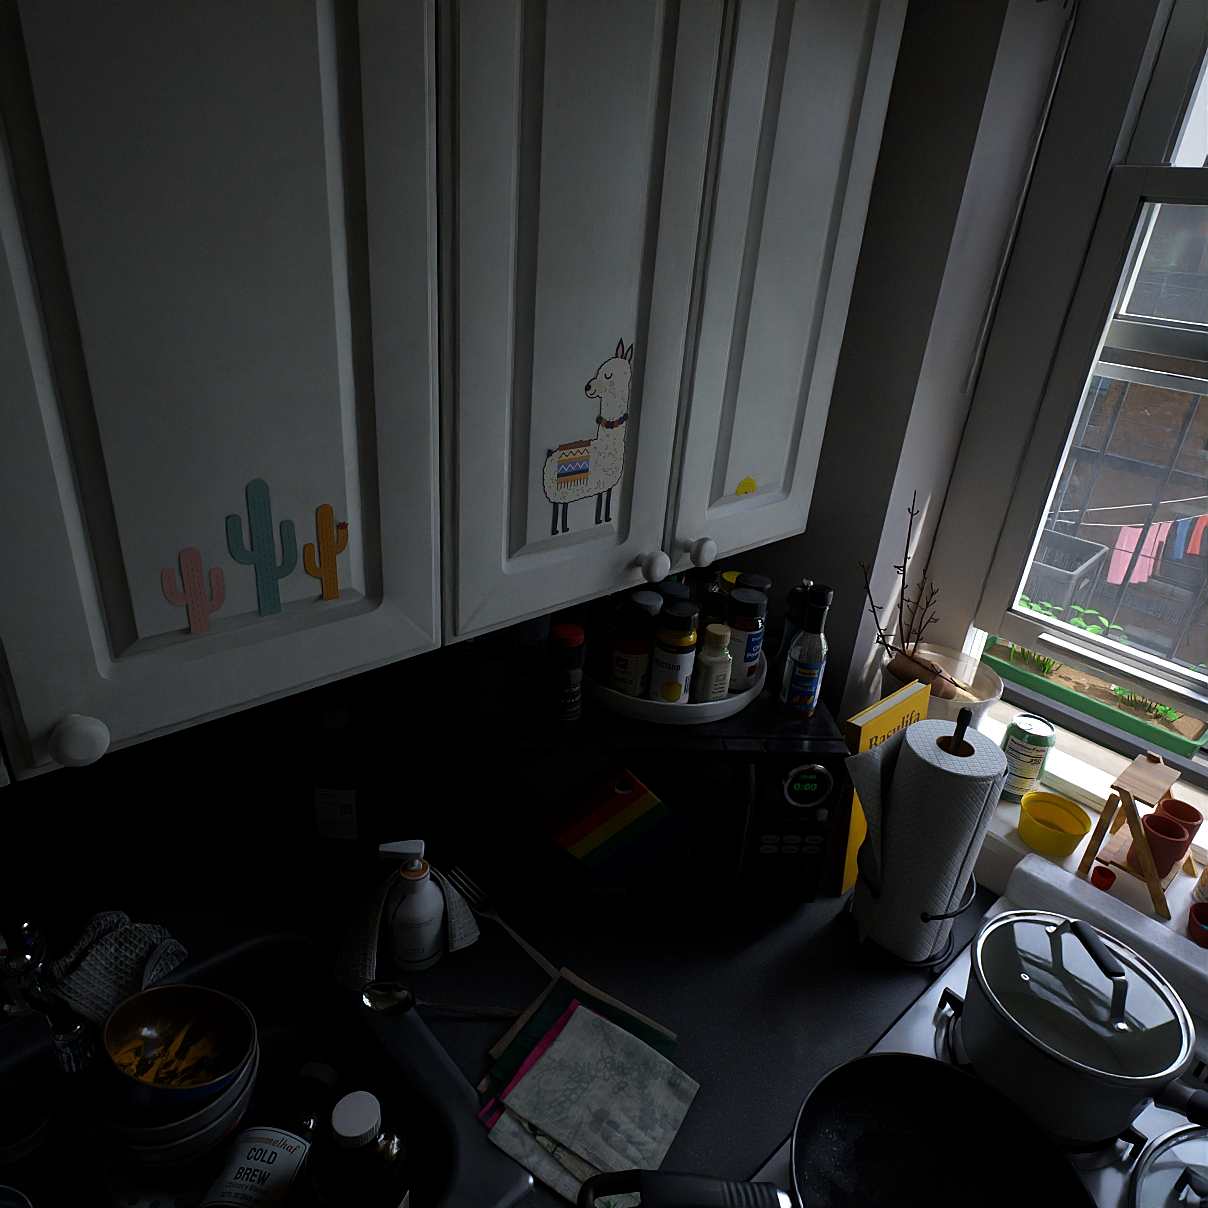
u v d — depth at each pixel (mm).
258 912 1024
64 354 499
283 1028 1028
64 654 558
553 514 814
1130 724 1460
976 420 1195
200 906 1026
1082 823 1122
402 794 1247
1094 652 1159
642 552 926
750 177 823
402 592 726
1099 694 1559
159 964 914
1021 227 1092
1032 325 1110
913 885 976
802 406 1037
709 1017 943
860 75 883
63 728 550
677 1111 836
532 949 981
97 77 458
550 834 986
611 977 981
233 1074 821
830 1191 739
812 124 854
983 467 1204
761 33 764
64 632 553
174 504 570
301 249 563
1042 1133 755
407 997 918
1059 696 1541
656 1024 920
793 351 976
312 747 1111
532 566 823
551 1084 840
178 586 592
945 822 928
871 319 1098
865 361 1119
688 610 961
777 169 844
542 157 660
